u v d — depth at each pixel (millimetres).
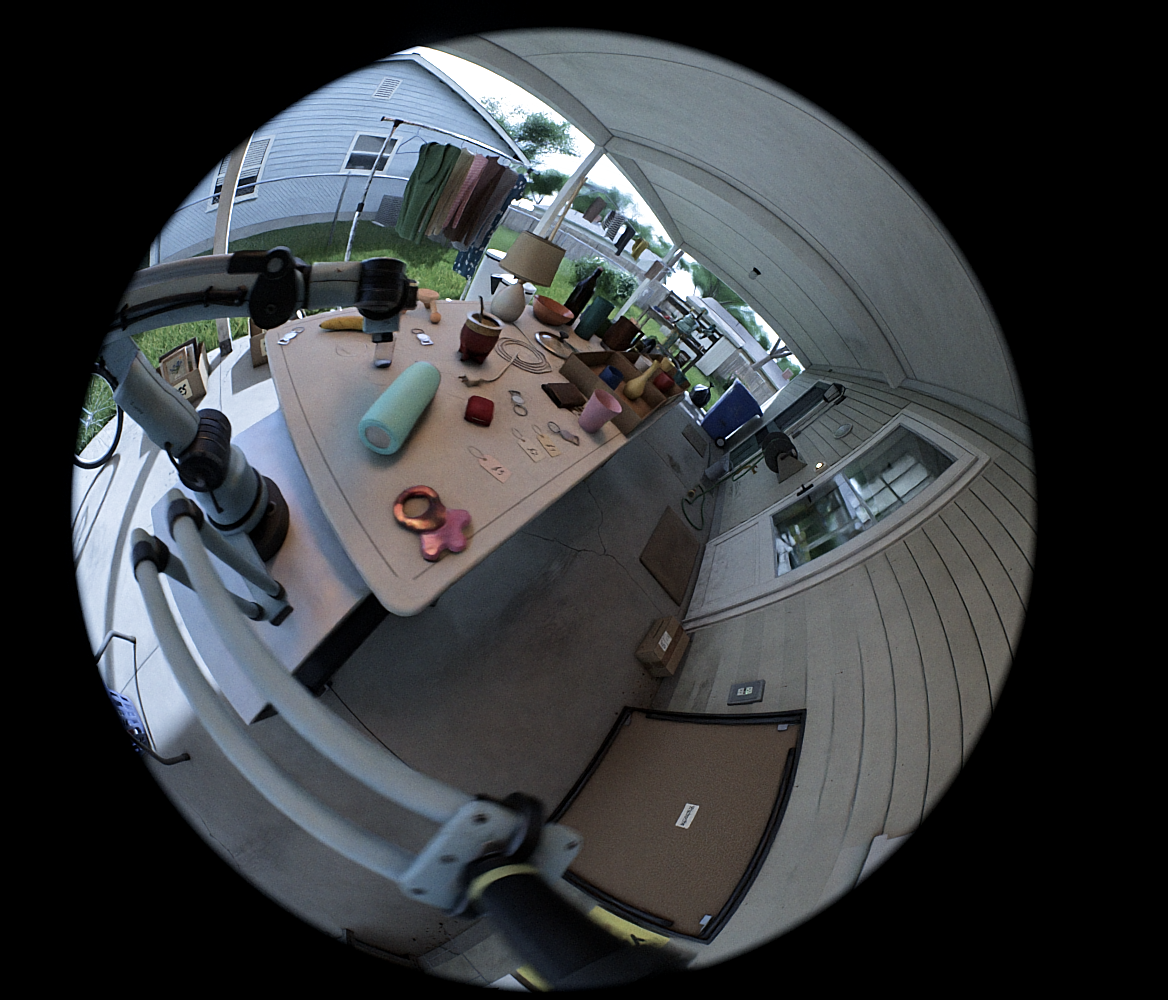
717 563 1806
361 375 401
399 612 285
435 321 584
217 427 144
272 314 99
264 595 215
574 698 1020
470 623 987
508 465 480
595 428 652
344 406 357
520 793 75
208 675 286
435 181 692
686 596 1729
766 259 1555
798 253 860
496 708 857
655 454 2505
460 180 730
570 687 1041
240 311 78
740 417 3589
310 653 278
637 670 1244
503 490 448
